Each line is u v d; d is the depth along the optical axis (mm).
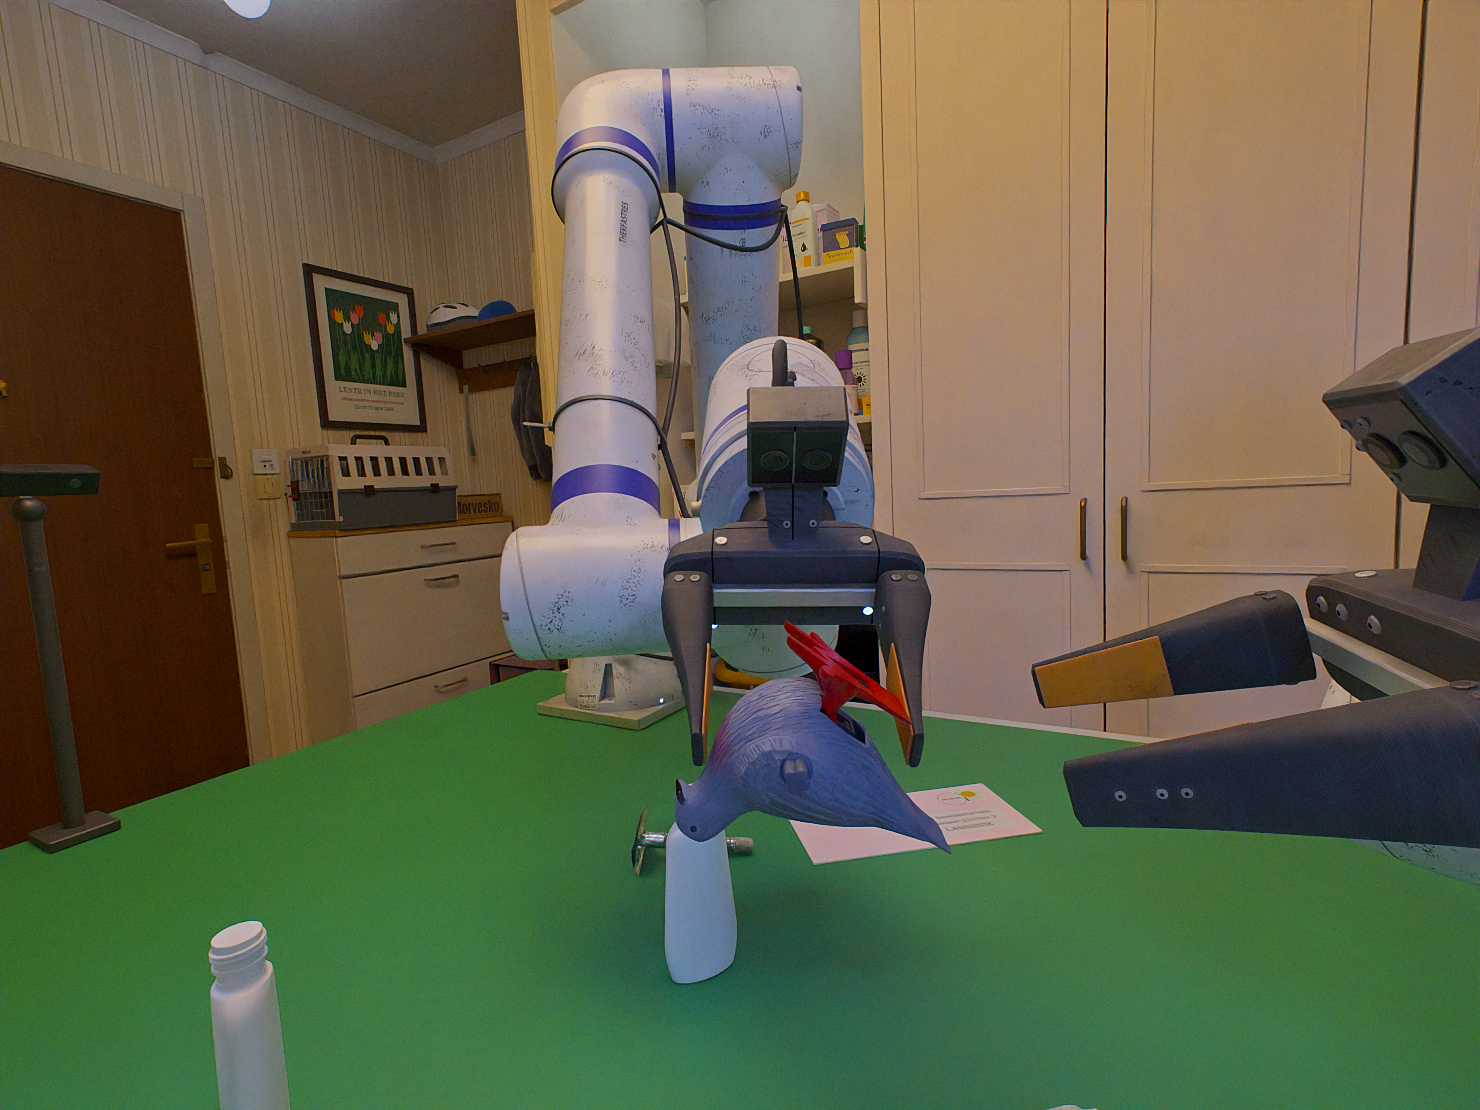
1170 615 1172
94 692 2112
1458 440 181
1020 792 789
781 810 246
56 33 2043
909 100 1284
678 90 763
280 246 2545
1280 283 1057
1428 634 192
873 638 1973
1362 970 497
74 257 2072
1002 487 1279
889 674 290
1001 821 722
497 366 3018
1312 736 166
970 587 1327
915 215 1300
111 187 2134
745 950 547
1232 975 497
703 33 2217
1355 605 227
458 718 1158
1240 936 537
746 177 801
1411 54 967
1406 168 980
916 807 272
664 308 1904
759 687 264
